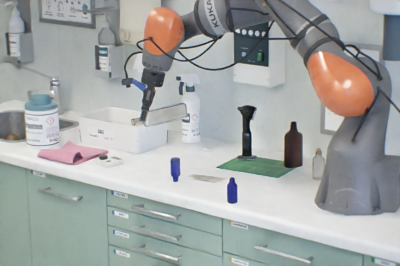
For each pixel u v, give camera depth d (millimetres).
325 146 3608
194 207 3254
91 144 3872
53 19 4334
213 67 3853
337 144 3095
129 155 3733
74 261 3725
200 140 3909
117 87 4195
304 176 3452
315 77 3054
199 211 3246
